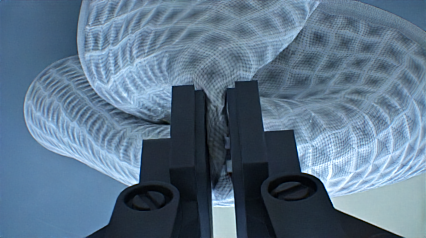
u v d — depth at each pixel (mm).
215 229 485
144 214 195
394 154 303
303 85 316
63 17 478
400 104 301
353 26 328
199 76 243
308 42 324
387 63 314
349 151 282
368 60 316
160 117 303
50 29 478
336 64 319
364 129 286
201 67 244
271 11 266
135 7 294
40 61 479
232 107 228
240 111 224
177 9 273
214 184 236
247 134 215
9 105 481
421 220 487
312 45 324
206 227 212
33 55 479
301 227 188
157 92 281
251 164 204
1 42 478
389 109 297
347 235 194
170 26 267
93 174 484
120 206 198
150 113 303
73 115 367
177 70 250
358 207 486
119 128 316
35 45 479
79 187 485
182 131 217
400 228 487
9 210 485
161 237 188
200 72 243
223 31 253
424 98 312
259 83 319
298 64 321
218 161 232
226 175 235
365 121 287
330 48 324
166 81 261
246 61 247
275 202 196
